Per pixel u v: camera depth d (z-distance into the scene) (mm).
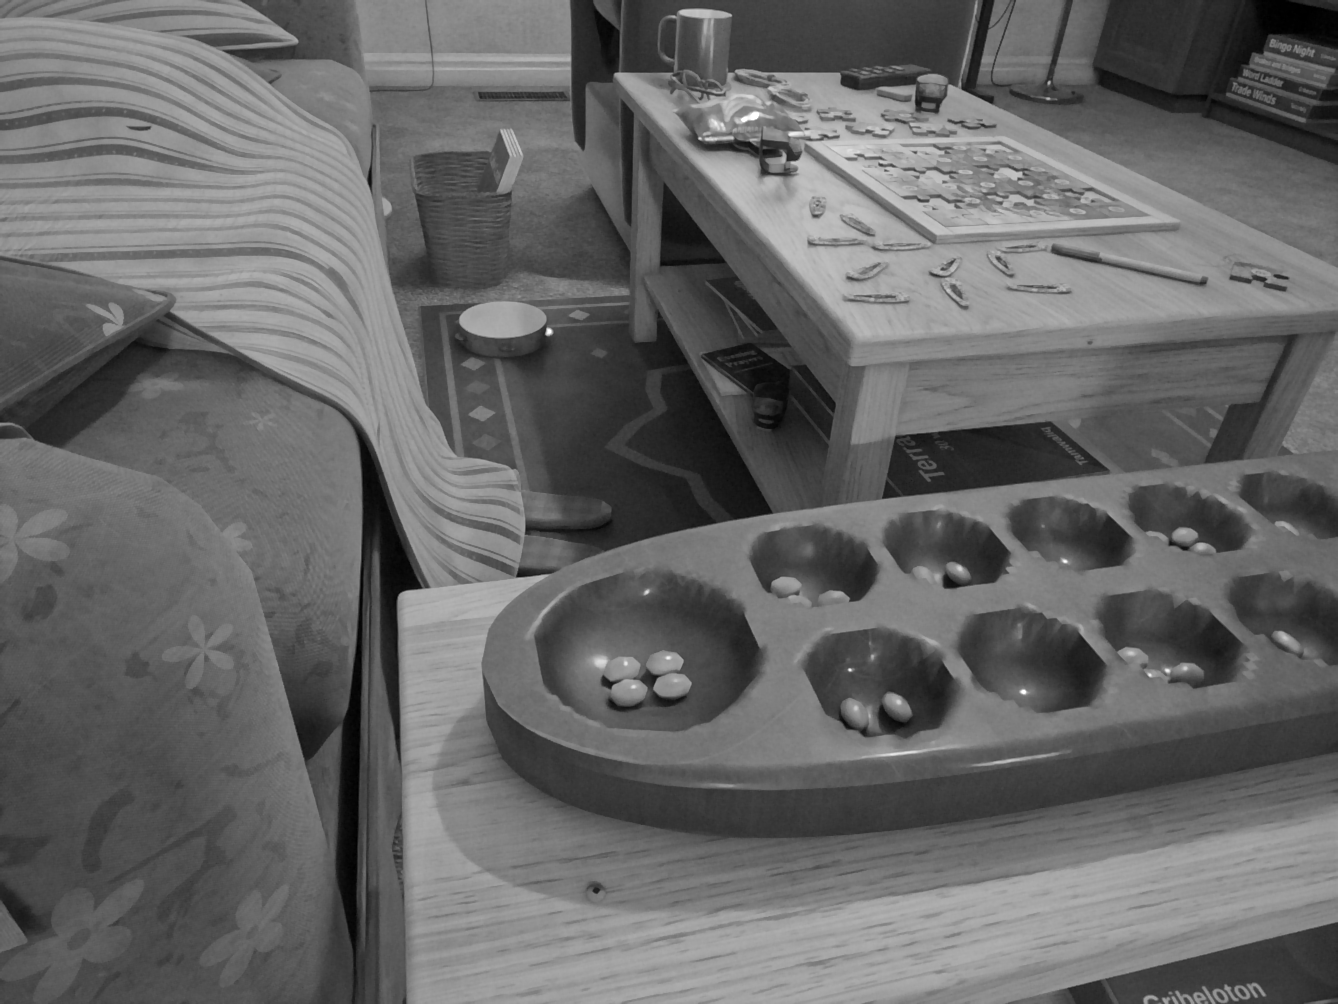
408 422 1169
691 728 396
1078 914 385
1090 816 424
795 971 360
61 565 290
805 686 419
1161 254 959
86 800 288
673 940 367
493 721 420
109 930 315
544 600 457
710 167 1133
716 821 391
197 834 324
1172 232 1017
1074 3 3786
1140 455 1514
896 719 433
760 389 1262
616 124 2003
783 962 362
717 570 482
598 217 2331
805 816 392
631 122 1793
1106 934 378
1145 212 1041
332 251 970
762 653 435
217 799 329
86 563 294
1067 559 545
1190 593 485
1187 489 568
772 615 456
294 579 556
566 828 406
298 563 568
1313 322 872
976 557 526
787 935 371
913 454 1132
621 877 389
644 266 1675
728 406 1308
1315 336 925
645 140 1551
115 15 1322
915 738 398
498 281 1957
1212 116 3550
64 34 1109
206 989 359
